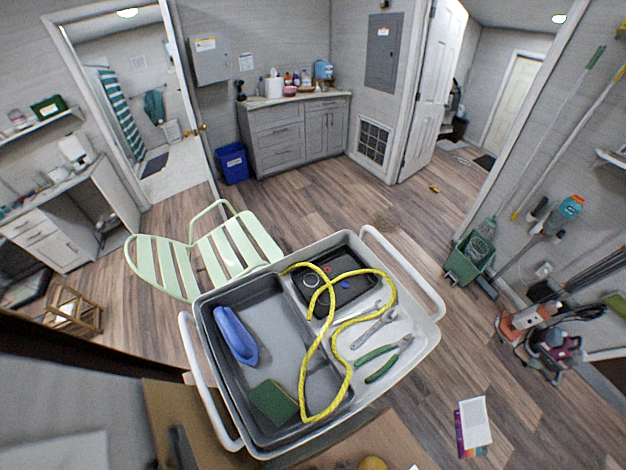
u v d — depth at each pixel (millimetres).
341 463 241
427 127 1920
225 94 1779
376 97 1787
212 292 475
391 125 1817
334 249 596
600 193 519
